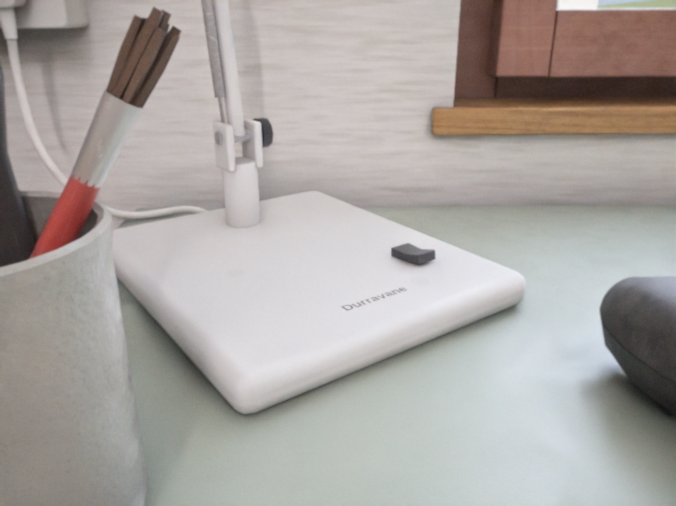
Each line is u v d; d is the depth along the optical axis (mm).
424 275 353
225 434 253
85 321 165
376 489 223
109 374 179
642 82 592
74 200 178
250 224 434
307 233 422
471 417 263
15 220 197
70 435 167
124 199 569
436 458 239
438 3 506
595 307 362
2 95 189
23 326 149
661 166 564
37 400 157
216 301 322
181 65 523
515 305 364
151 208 550
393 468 234
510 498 219
